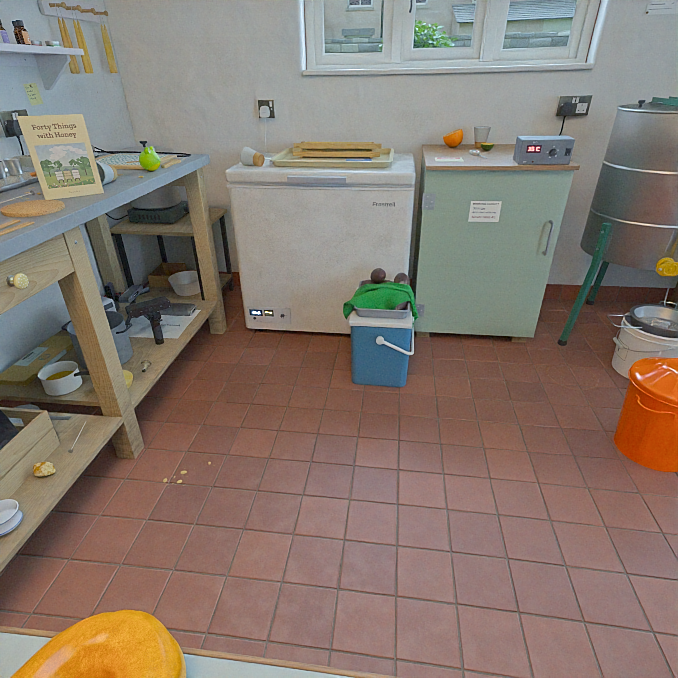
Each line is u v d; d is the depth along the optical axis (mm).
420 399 2002
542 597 1258
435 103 2408
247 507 1519
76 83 2214
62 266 1289
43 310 2069
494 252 2149
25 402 1989
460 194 2040
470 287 2249
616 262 2133
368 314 1942
